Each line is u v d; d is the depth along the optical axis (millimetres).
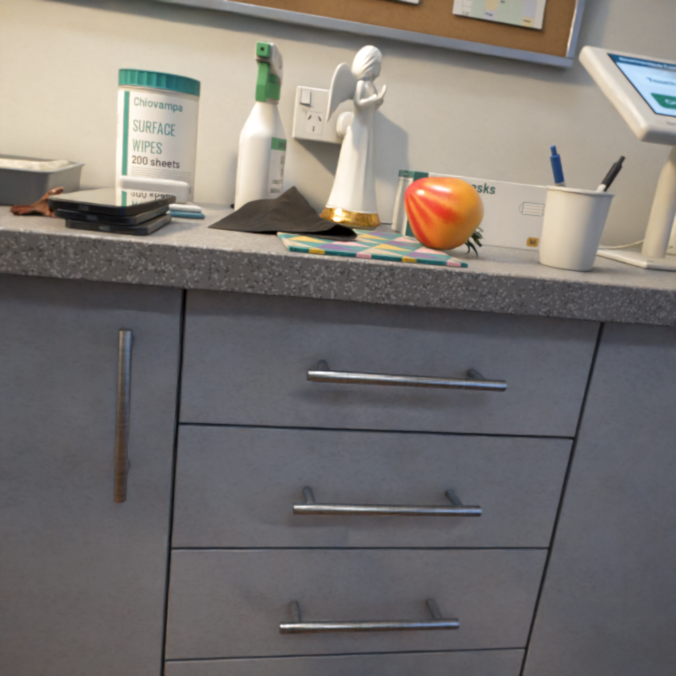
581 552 783
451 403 695
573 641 820
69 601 680
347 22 980
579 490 757
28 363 605
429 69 1039
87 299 598
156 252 559
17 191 668
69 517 654
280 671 753
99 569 676
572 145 1116
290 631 687
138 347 619
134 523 669
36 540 655
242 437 663
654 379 732
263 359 644
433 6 1000
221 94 995
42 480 639
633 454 756
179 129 855
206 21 963
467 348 680
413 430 696
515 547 770
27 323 595
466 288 618
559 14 1037
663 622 839
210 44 973
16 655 687
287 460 680
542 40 1044
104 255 552
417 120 1058
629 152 1138
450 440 708
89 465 643
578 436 736
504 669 813
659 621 837
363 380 622
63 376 614
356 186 835
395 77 1033
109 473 649
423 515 677
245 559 704
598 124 1114
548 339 694
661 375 732
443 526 737
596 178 1141
